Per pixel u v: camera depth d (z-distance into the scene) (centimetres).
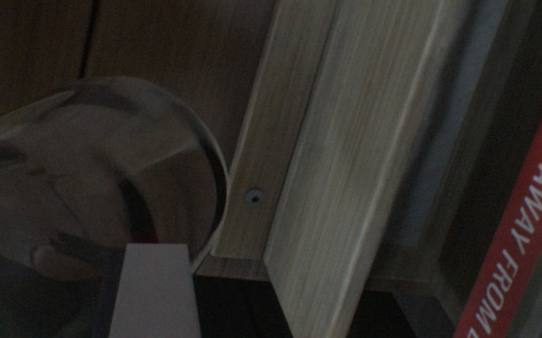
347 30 37.4
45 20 37.1
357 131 35.4
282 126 40.5
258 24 39.0
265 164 41.1
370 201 33.7
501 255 28.8
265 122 40.2
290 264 40.1
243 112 40.6
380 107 33.9
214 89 39.8
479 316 29.6
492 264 29.2
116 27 37.8
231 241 42.5
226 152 41.3
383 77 33.9
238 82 39.9
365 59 35.5
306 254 38.6
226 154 41.3
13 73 37.8
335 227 36.3
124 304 10.7
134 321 10.4
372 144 34.1
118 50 38.2
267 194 41.8
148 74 38.9
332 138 37.5
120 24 37.8
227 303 61.2
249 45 39.3
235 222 42.1
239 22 38.7
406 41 32.6
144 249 11.8
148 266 11.4
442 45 31.3
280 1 38.0
